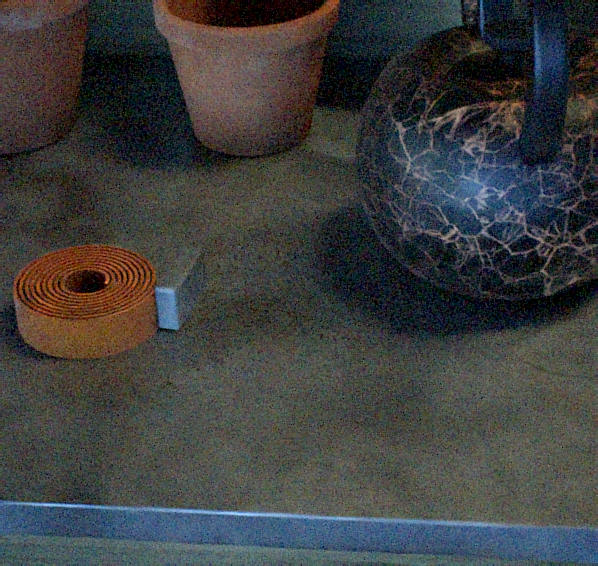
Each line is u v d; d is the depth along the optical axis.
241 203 1.017
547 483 0.773
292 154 1.072
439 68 0.895
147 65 1.202
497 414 0.821
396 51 1.195
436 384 0.845
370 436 0.808
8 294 0.933
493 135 0.841
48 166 1.068
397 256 0.912
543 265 0.868
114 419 0.827
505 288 0.884
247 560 0.825
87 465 0.795
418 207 0.867
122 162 1.069
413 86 0.874
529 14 0.791
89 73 1.192
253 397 0.839
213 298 0.923
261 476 0.784
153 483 0.781
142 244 0.977
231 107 1.043
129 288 0.890
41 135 1.082
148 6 1.197
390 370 0.857
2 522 0.781
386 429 0.813
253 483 0.779
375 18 1.183
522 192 0.843
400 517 0.755
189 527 0.770
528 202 0.845
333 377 0.853
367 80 1.168
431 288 0.925
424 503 0.763
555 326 0.888
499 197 0.845
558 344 0.873
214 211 1.009
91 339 0.867
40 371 0.865
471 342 0.877
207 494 0.773
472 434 0.807
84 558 0.837
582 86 0.862
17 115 1.062
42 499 0.774
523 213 0.847
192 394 0.843
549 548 0.753
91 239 0.984
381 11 1.179
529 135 0.817
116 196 1.030
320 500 0.767
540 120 0.808
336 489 0.774
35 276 0.900
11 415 0.832
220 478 0.783
